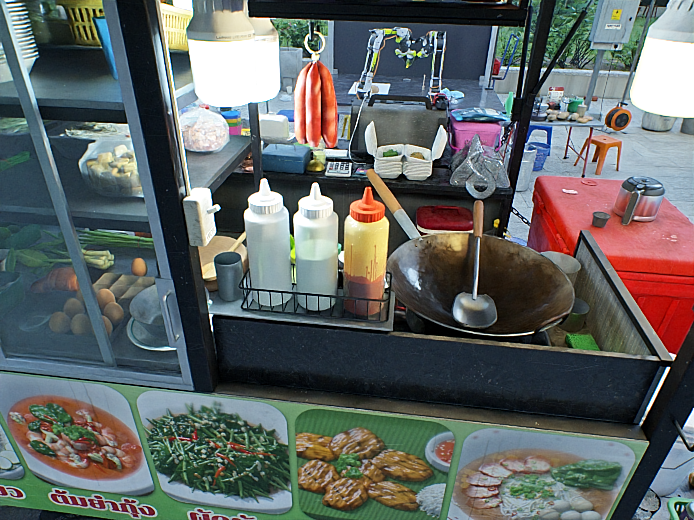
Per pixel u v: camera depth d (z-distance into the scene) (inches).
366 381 37.91
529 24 79.52
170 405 39.63
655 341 35.00
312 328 35.82
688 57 24.17
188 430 41.01
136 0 24.17
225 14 26.55
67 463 45.78
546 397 36.47
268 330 36.45
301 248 33.85
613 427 36.34
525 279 44.85
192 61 27.97
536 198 81.97
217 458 42.51
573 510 40.18
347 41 166.89
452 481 40.18
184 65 39.45
